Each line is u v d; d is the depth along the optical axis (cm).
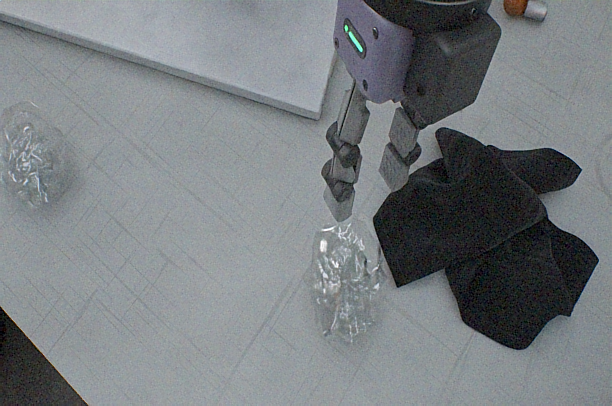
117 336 41.9
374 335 41.7
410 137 30.5
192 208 46.1
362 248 44.6
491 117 49.5
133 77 51.6
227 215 45.8
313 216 45.7
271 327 42.0
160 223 45.6
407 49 22.4
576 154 47.9
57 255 44.5
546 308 39.6
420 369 40.7
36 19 52.6
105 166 47.8
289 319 42.3
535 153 44.8
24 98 50.8
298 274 43.7
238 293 43.1
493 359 40.9
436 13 20.4
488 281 42.4
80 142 48.8
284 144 48.6
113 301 43.0
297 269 43.9
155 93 50.9
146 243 44.9
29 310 42.7
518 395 39.9
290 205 46.2
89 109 50.2
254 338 41.7
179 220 45.7
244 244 44.8
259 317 42.4
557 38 53.1
